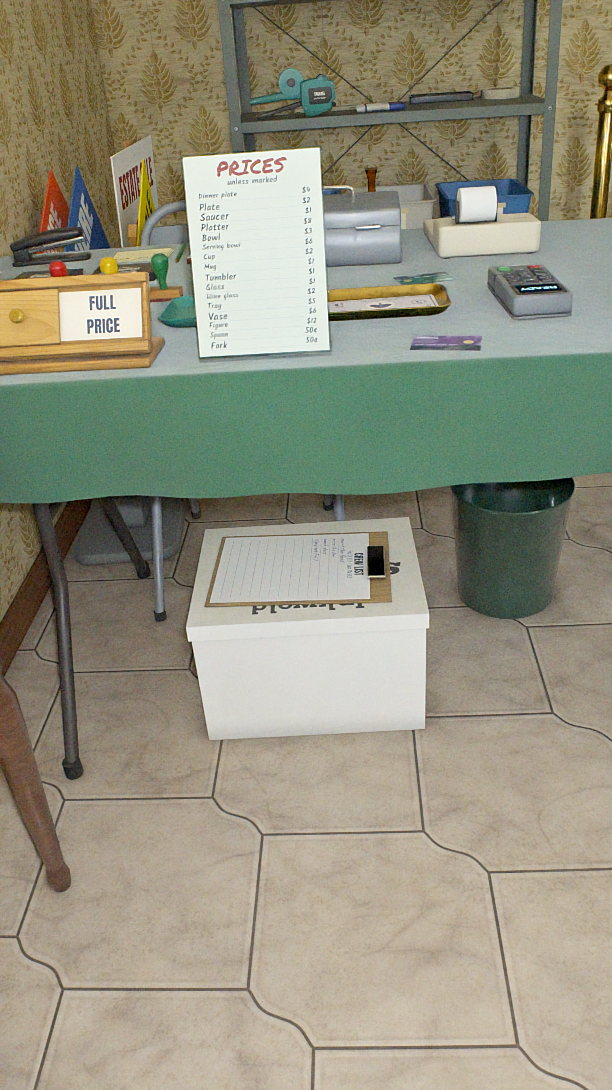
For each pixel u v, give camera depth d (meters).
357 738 1.508
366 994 1.104
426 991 1.102
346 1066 1.026
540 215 2.460
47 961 1.173
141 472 1.084
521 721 1.515
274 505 2.265
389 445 1.035
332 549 1.555
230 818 1.372
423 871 1.261
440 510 2.182
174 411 1.033
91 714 1.608
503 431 1.035
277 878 1.268
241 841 1.331
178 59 2.591
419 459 1.046
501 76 2.588
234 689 1.465
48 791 1.447
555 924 1.170
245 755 1.491
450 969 1.125
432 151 2.702
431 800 1.376
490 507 1.871
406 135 2.687
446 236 1.388
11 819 1.399
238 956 1.163
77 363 1.046
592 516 2.105
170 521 2.167
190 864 1.300
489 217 1.379
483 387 1.007
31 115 2.006
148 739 1.541
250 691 1.467
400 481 1.054
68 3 2.303
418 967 1.131
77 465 1.079
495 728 1.505
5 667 1.724
